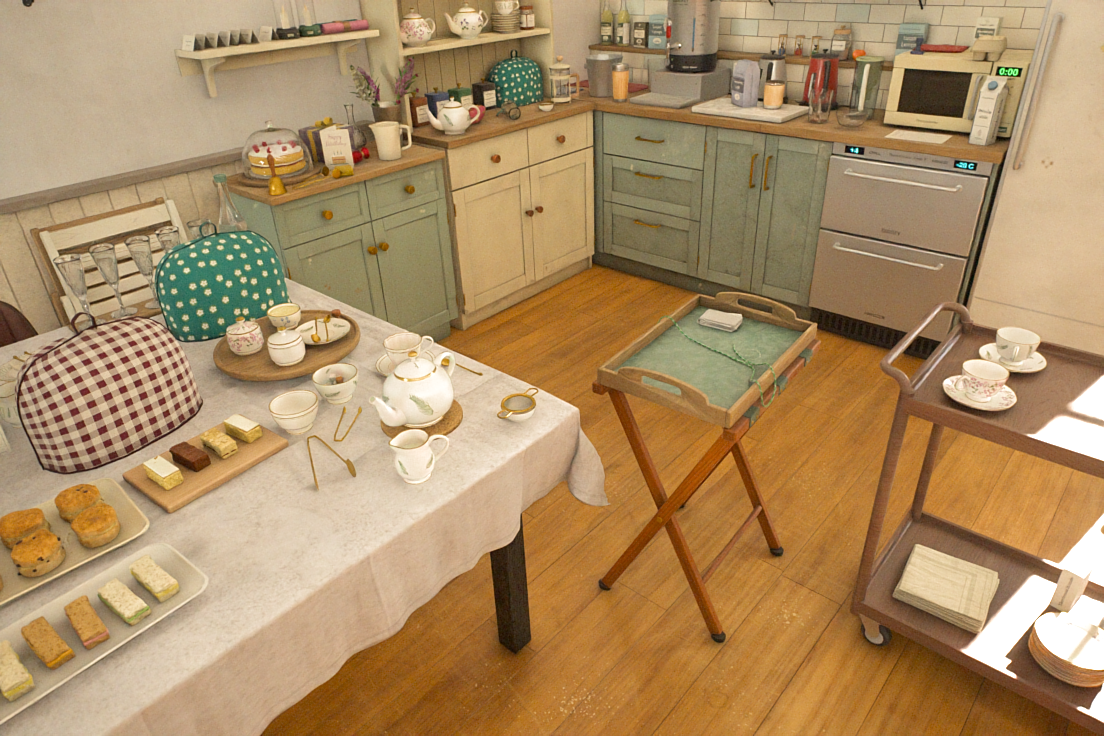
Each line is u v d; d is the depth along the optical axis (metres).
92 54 2.465
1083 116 2.465
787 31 3.607
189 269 1.826
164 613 1.097
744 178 3.375
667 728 1.734
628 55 4.130
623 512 2.393
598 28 4.293
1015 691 1.664
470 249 3.407
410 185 2.988
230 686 1.083
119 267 2.591
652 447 2.693
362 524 1.269
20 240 2.433
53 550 1.185
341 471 1.403
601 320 3.606
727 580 2.126
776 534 2.191
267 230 2.693
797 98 3.603
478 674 1.880
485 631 1.997
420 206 3.088
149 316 2.024
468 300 3.487
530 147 3.489
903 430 1.600
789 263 3.394
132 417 1.457
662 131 3.554
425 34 3.167
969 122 2.842
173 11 2.608
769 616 2.009
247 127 2.929
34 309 2.524
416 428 1.500
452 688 1.847
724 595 2.078
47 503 1.318
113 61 2.517
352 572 1.201
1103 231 2.554
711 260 3.669
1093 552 2.173
